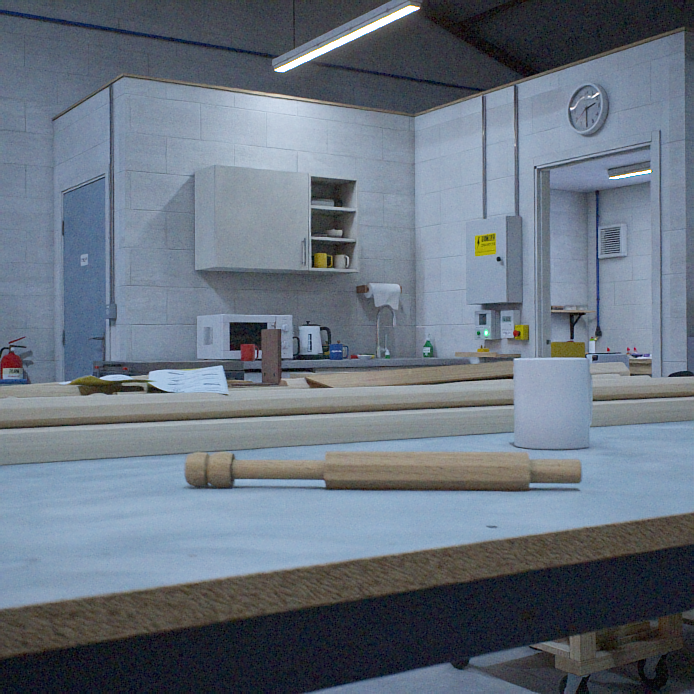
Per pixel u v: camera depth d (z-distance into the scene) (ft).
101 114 20.858
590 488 2.647
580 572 2.145
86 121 21.648
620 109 18.269
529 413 3.626
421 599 1.924
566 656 8.965
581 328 32.618
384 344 22.701
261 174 20.222
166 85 20.222
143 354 19.937
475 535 2.008
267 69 26.627
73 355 22.466
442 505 2.383
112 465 3.221
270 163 21.454
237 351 19.444
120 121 19.940
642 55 17.842
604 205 32.183
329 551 1.862
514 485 2.598
